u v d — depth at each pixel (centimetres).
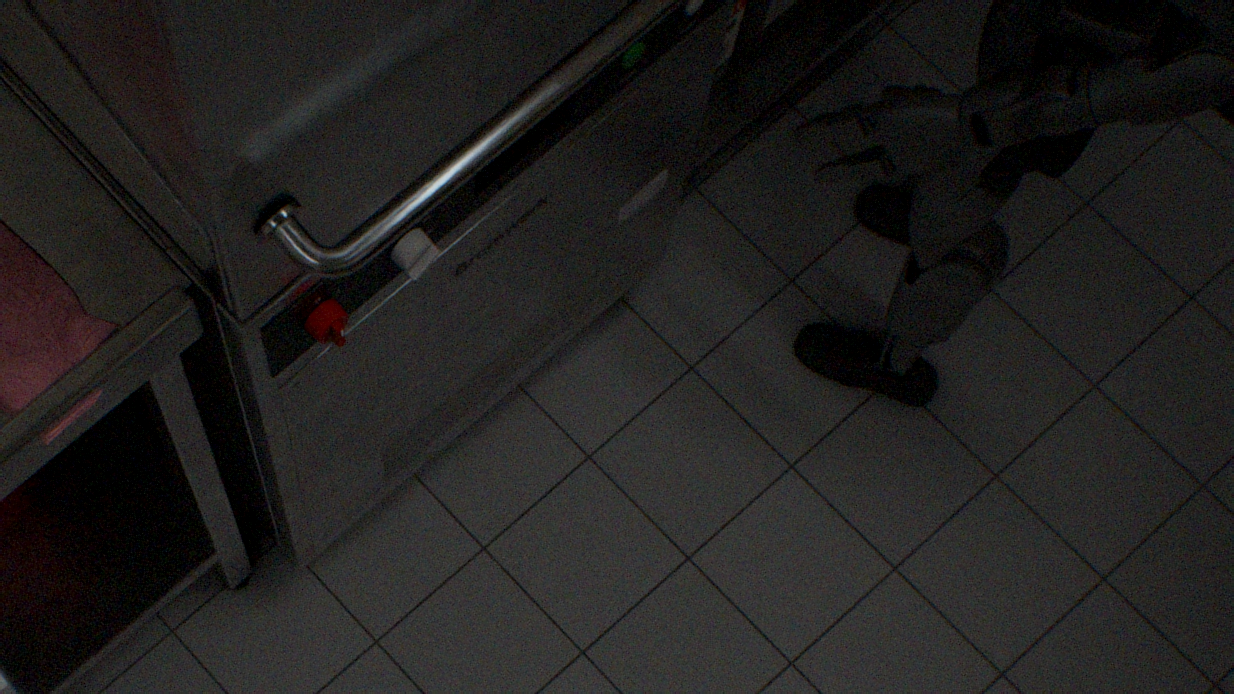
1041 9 181.3
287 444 190.4
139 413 251.2
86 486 227.3
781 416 248.0
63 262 161.6
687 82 191.8
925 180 197.4
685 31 179.4
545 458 247.5
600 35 151.6
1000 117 168.3
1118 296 251.1
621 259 225.1
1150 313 250.3
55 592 223.8
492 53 152.9
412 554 244.5
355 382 190.0
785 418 247.9
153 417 186.2
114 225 162.4
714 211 256.4
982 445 246.0
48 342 159.1
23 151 164.7
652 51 177.2
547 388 250.2
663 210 221.7
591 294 227.0
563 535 244.6
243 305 156.2
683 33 179.5
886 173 181.7
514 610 242.0
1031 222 254.4
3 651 222.0
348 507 223.5
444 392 215.1
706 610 241.2
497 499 246.2
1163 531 242.0
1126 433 245.8
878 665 238.5
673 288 253.5
